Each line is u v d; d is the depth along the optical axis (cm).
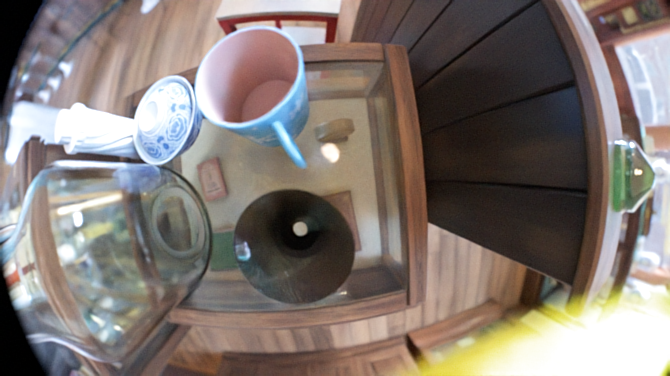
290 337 114.5
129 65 77.4
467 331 116.3
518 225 19.4
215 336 104.5
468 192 28.9
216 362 104.6
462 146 29.0
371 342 125.0
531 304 137.4
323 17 36.3
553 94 12.4
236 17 31.8
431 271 128.6
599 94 7.0
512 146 19.4
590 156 9.0
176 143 17.3
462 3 19.6
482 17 17.5
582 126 10.1
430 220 42.1
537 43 12.0
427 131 39.4
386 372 94.2
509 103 18.7
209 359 103.4
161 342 23.7
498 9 14.6
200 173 38.5
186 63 91.0
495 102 20.6
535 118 15.4
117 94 77.6
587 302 8.6
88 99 65.7
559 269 13.1
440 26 26.4
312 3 33.5
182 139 17.7
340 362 106.2
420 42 33.9
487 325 123.1
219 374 80.5
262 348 111.4
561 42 8.7
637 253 45.6
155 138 15.4
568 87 10.6
